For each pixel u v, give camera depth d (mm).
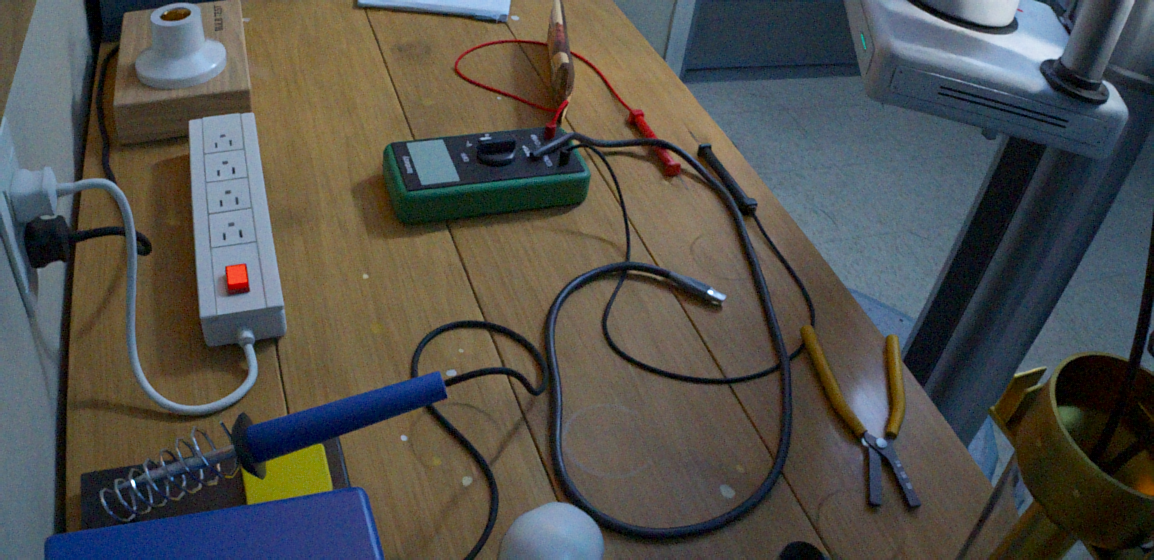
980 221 1324
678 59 2748
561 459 599
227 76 819
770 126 2724
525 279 732
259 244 670
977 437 1541
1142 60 981
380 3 1038
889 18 997
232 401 599
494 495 575
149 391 582
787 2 2839
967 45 981
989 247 1273
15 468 460
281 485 533
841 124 2799
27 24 493
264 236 677
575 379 661
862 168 2627
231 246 665
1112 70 985
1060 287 1211
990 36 1015
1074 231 1143
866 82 997
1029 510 176
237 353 636
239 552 419
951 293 1397
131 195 747
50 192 520
